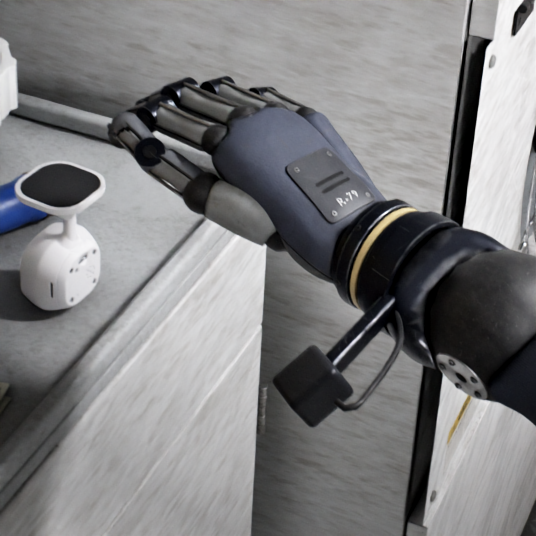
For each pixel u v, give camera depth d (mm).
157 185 1085
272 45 1105
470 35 1061
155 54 1147
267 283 1213
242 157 768
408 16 1052
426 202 1120
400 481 1261
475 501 1495
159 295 956
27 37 1184
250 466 1233
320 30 1084
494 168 1178
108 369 911
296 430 1277
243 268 1094
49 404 856
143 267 1000
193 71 1141
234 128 778
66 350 922
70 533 919
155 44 1143
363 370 1219
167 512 1073
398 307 725
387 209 751
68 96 1197
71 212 899
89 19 1154
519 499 1829
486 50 1043
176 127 792
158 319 964
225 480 1180
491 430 1478
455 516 1401
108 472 951
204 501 1144
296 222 757
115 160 1108
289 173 765
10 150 1108
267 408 1278
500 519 1708
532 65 1219
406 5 1049
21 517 848
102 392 915
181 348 1016
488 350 690
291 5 1083
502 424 1538
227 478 1183
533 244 1520
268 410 1278
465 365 697
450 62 1057
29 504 853
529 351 680
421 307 726
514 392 685
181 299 999
